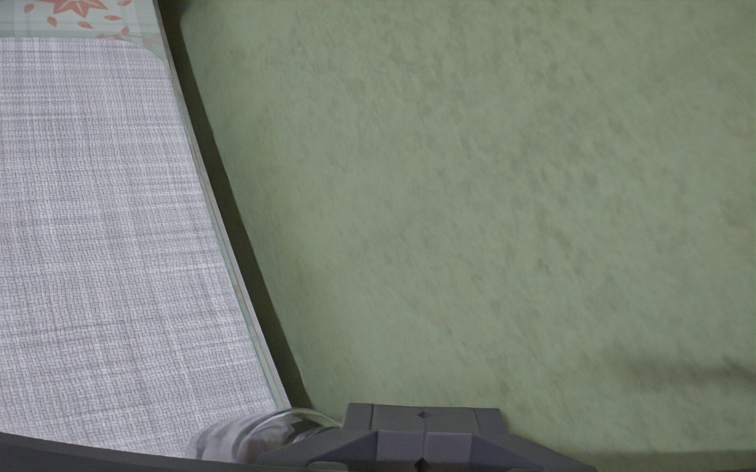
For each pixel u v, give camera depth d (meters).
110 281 0.262
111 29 0.329
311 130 0.278
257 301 0.342
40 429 0.218
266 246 0.325
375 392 0.264
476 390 0.215
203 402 0.255
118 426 0.233
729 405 0.143
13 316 0.235
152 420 0.241
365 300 0.261
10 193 0.258
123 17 0.336
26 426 0.216
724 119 0.138
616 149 0.163
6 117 0.274
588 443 0.179
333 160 0.268
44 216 0.261
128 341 0.253
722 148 0.140
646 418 0.163
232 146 0.344
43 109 0.285
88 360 0.241
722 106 0.138
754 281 0.137
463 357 0.219
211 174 0.371
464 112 0.205
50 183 0.270
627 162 0.161
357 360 0.272
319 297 0.290
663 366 0.158
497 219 0.199
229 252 0.297
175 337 0.263
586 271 0.175
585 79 0.167
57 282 0.251
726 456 0.144
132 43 0.328
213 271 0.287
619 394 0.169
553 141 0.179
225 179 0.355
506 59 0.188
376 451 0.114
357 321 0.268
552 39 0.174
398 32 0.225
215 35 0.349
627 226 0.163
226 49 0.339
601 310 0.172
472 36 0.197
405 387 0.247
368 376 0.267
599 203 0.169
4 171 0.262
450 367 0.225
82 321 0.248
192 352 0.264
